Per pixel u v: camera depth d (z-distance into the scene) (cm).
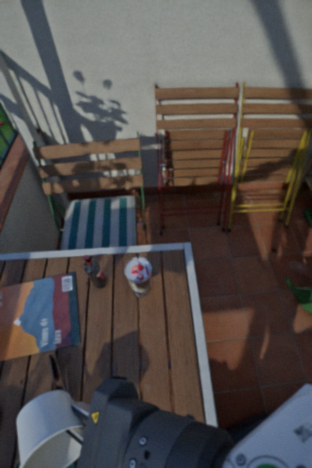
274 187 187.4
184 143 131.0
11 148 113.1
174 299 66.8
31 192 121.4
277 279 147.6
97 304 66.0
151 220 173.0
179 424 20.2
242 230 168.1
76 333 61.2
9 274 70.8
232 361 122.4
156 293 67.8
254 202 182.3
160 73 112.7
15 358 57.9
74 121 130.4
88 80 112.6
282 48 105.1
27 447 24.5
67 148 94.0
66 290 67.7
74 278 69.8
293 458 13.3
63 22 91.7
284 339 127.9
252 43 103.1
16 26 90.8
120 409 23.4
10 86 87.8
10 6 85.1
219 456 17.3
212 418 51.3
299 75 115.9
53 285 68.5
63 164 97.4
